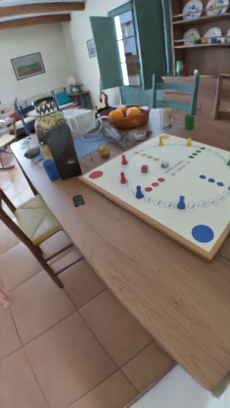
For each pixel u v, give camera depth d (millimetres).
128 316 867
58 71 3976
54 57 3712
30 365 696
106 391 593
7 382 620
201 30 1521
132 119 750
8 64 3170
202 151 519
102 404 550
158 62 2114
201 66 1821
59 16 2803
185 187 400
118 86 3100
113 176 477
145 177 452
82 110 840
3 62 3079
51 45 3495
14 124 2549
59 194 475
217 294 226
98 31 2294
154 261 288
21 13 2014
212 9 1162
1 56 2979
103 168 518
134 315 230
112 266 293
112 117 799
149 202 380
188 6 1414
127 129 788
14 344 779
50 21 2771
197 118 815
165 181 428
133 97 3158
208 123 746
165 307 228
